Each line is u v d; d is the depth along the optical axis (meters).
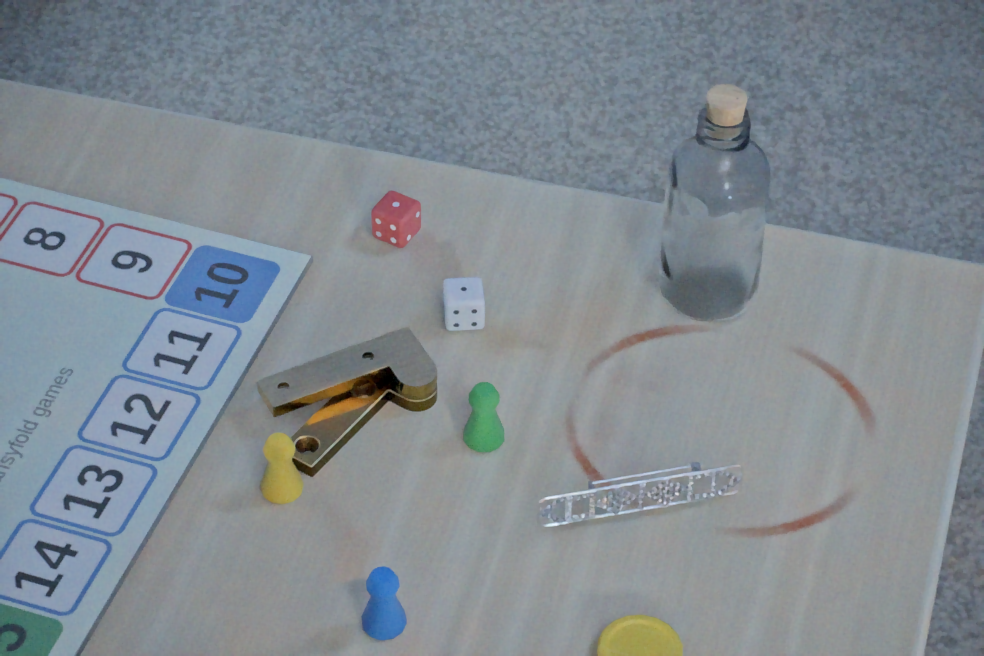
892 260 1.019
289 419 0.954
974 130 1.849
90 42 1.914
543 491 0.929
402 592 0.895
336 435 0.940
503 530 0.916
